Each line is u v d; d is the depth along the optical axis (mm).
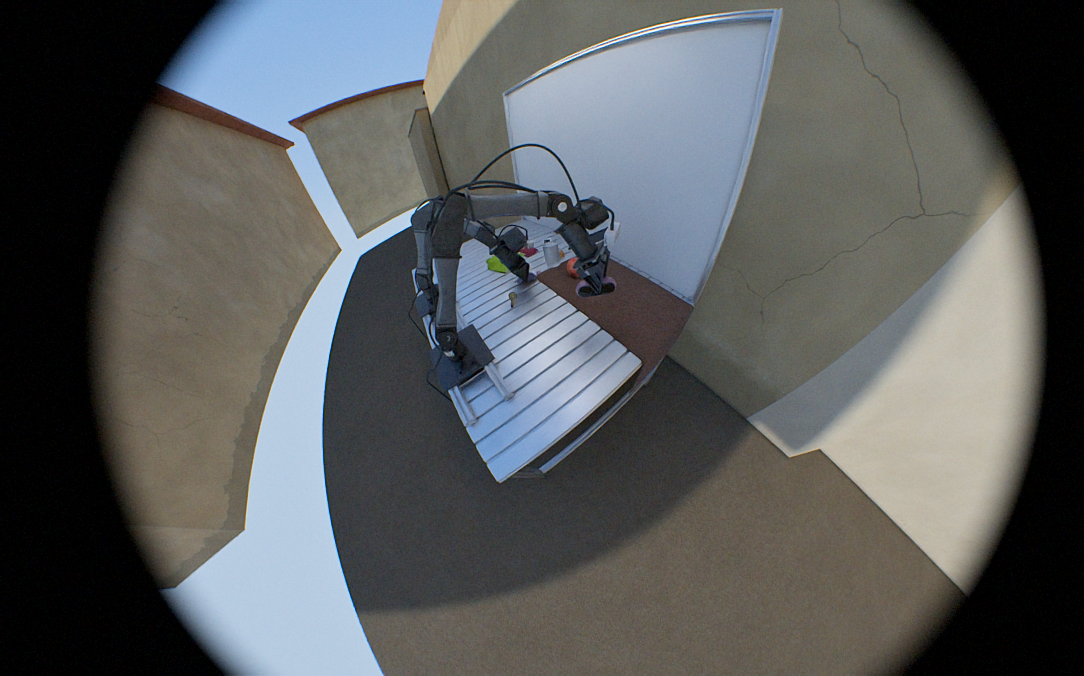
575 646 313
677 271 736
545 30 411
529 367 599
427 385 1387
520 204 352
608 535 751
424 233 553
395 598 364
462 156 2103
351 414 1165
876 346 258
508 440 462
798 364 623
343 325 1988
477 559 646
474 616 402
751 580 376
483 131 1444
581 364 598
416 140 2679
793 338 613
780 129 259
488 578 575
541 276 882
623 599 488
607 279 557
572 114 586
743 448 932
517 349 648
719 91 221
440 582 510
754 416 982
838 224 272
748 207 538
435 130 2230
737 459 898
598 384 553
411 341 1695
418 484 902
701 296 985
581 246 476
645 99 372
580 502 889
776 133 278
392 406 1254
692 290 723
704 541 627
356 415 1166
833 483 522
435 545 662
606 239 421
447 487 918
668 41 184
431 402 1295
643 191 638
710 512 732
